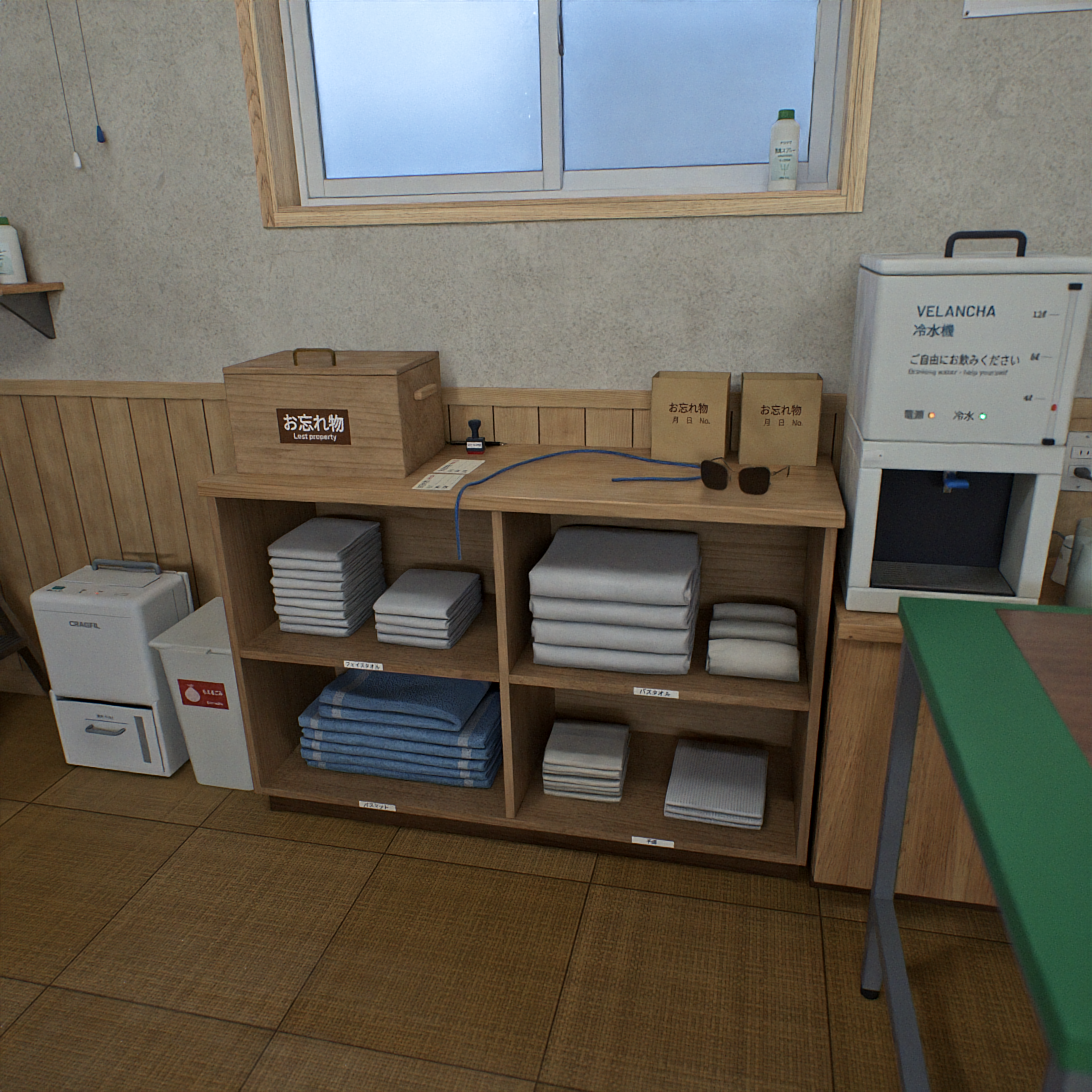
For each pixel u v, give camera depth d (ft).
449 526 6.801
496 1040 4.715
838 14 5.522
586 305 6.033
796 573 6.298
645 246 5.817
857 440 4.853
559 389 6.255
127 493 7.420
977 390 4.420
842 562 5.294
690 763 6.371
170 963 5.266
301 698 6.959
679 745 6.602
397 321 6.376
